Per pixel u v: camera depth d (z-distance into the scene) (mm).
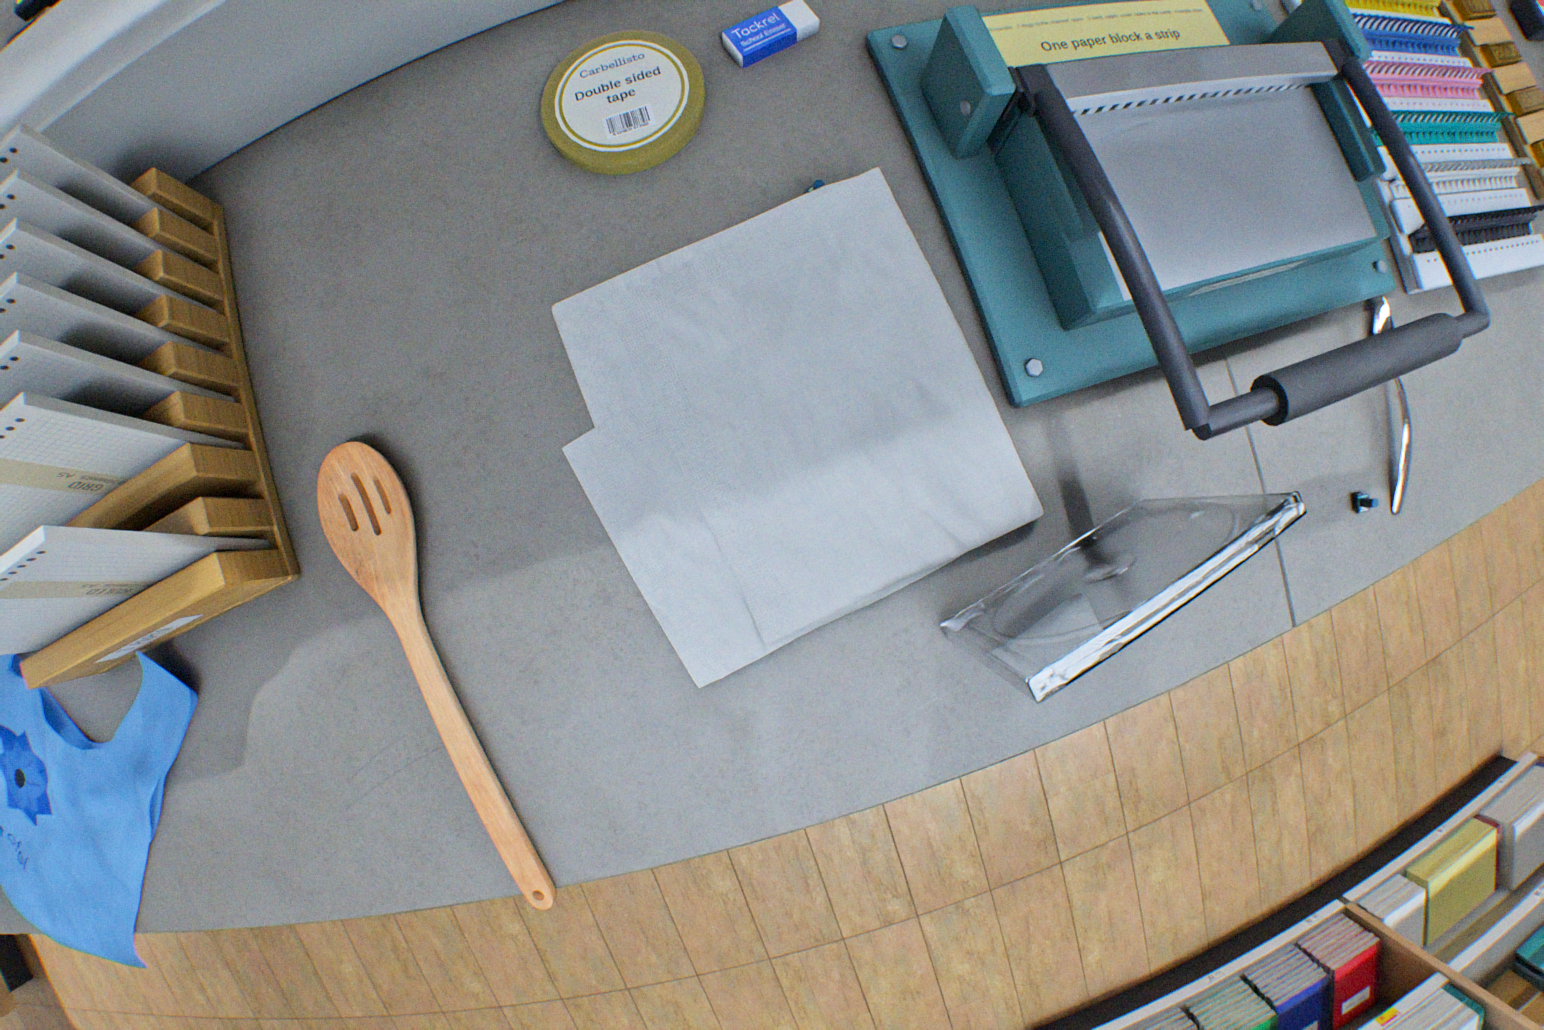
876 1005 1203
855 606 337
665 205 348
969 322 346
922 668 339
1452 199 333
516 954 1206
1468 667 1228
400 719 337
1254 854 1214
